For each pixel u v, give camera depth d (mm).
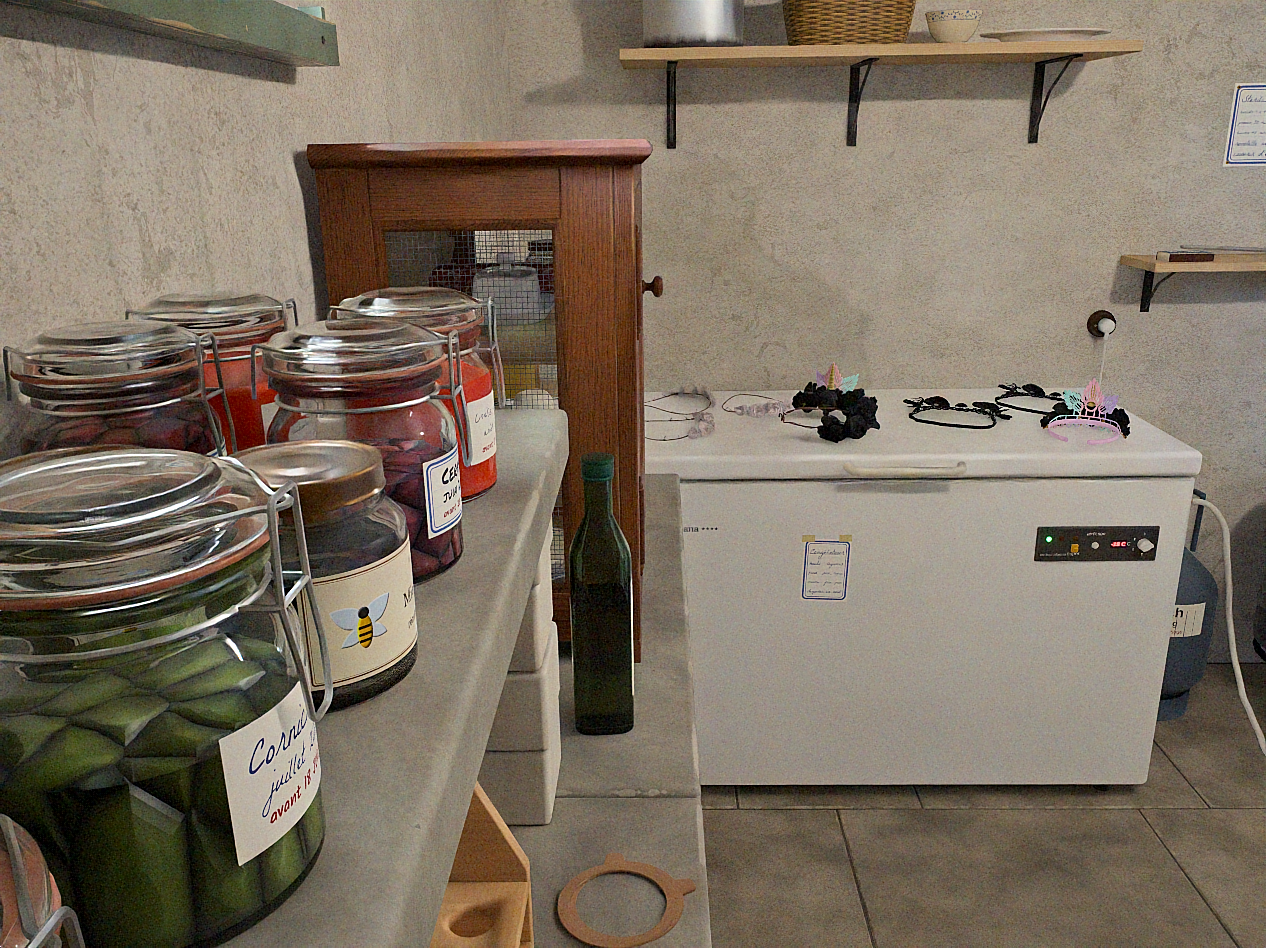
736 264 2720
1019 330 2759
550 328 1169
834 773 2401
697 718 2363
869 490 2186
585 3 2533
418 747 402
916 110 2594
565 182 1062
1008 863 2219
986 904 2101
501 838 748
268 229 979
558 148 1035
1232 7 2508
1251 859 2220
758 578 2253
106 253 691
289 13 900
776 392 2710
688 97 2595
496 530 628
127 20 657
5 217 584
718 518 2212
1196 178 2631
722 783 2415
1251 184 2633
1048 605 2259
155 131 760
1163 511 2188
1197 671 2696
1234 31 2524
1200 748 2624
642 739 1074
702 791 2481
